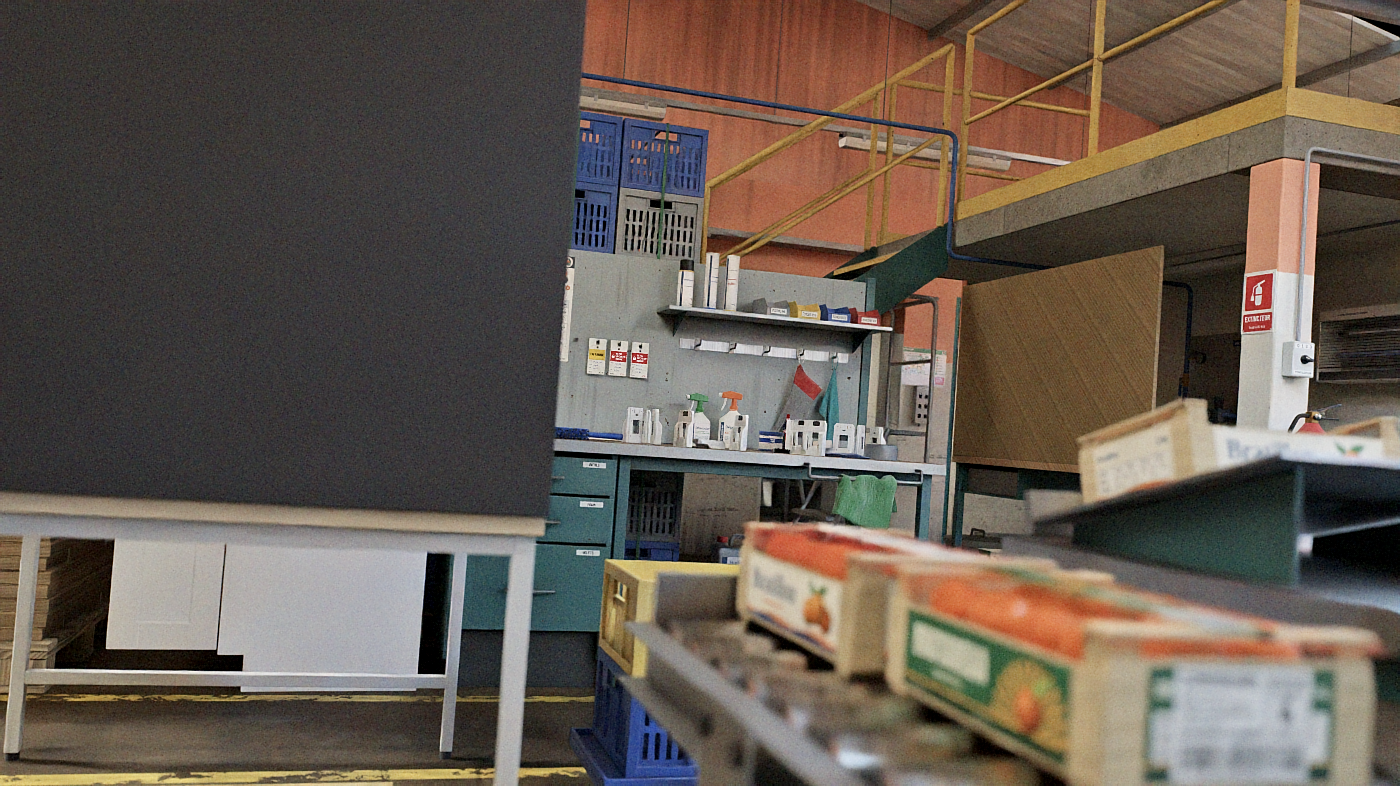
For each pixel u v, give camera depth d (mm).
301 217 1532
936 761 796
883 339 6910
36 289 1448
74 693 3344
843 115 5842
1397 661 906
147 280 1482
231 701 3379
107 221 1471
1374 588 1069
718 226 8472
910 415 8894
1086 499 1404
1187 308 6437
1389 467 1057
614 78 5508
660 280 4601
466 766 2911
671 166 5168
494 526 1598
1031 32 13138
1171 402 6625
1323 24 11378
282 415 1522
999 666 791
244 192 1514
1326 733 718
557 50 1624
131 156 1479
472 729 3260
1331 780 719
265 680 2848
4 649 3295
